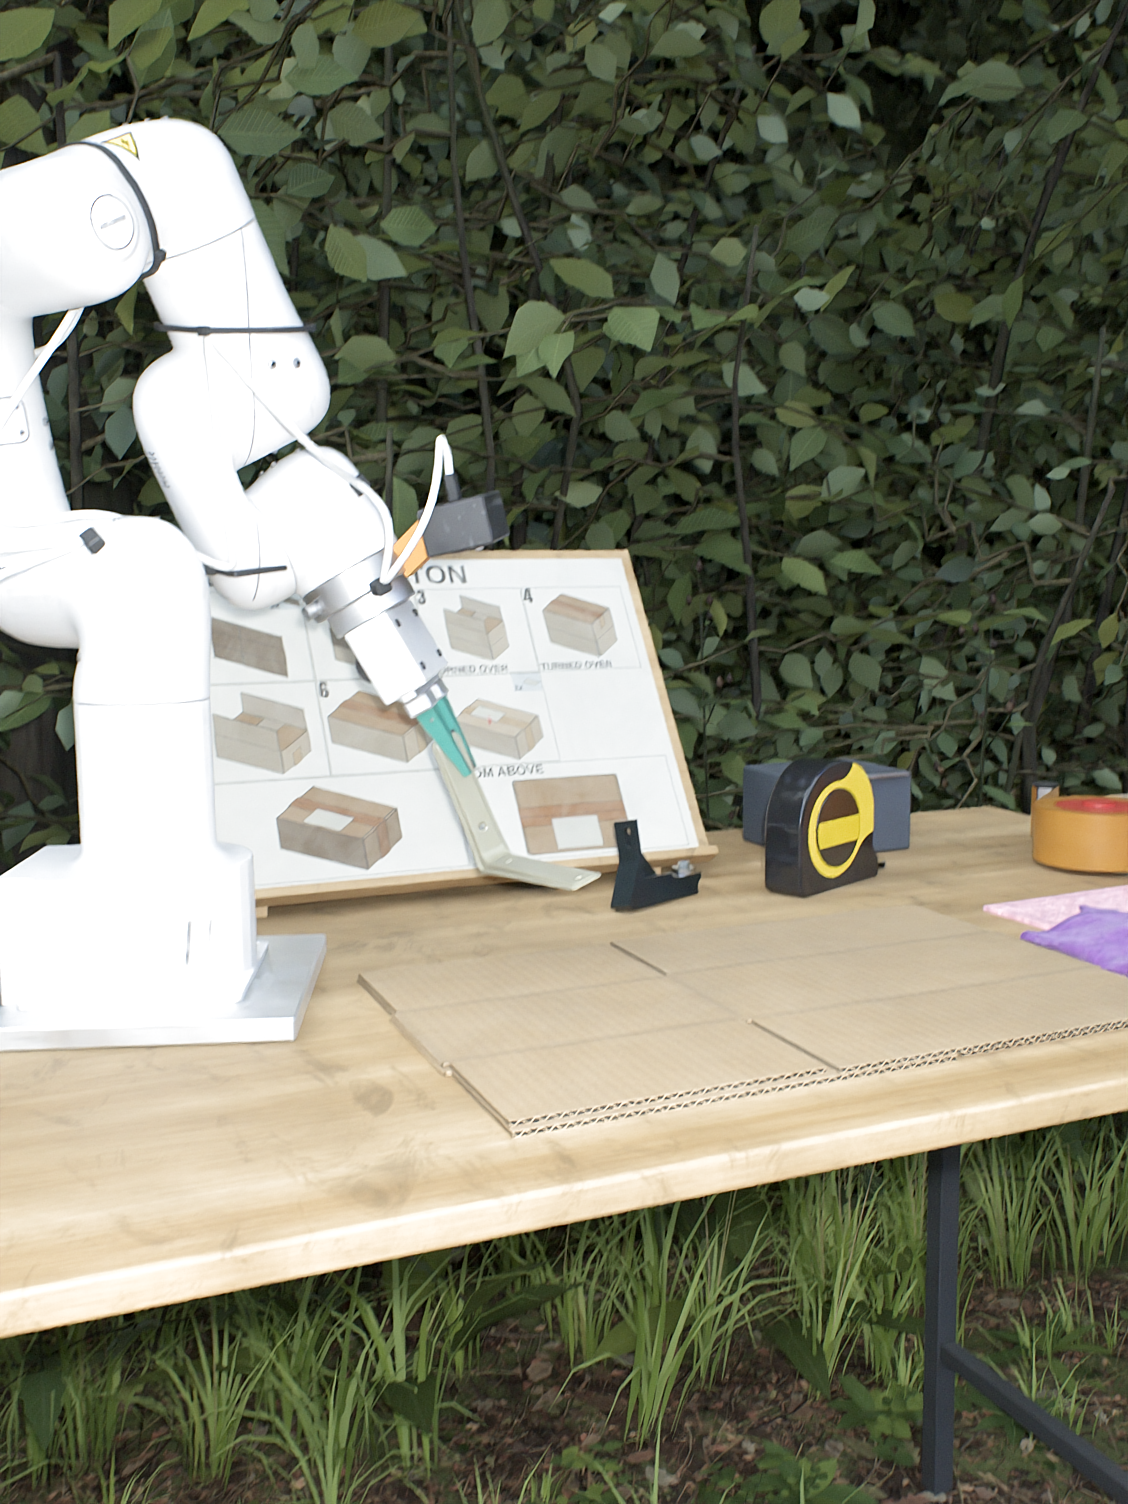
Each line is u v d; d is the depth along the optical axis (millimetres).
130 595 819
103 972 824
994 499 2325
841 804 1169
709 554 2113
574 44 1774
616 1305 1818
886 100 5333
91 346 1792
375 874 1129
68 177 765
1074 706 2781
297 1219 582
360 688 1198
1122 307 3784
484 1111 697
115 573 819
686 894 1153
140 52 1578
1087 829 1206
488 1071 732
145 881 821
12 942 828
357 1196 603
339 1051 788
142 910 822
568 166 1862
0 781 2323
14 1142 665
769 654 2334
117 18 1534
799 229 2467
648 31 1722
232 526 906
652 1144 655
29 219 763
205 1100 716
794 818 1136
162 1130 678
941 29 4962
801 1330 1795
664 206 5595
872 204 2587
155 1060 777
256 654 1180
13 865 2214
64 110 1527
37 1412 1497
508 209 2104
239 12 1609
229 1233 570
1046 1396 1749
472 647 1253
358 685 1199
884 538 3023
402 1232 584
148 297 2700
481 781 1197
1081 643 2460
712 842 1387
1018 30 5199
